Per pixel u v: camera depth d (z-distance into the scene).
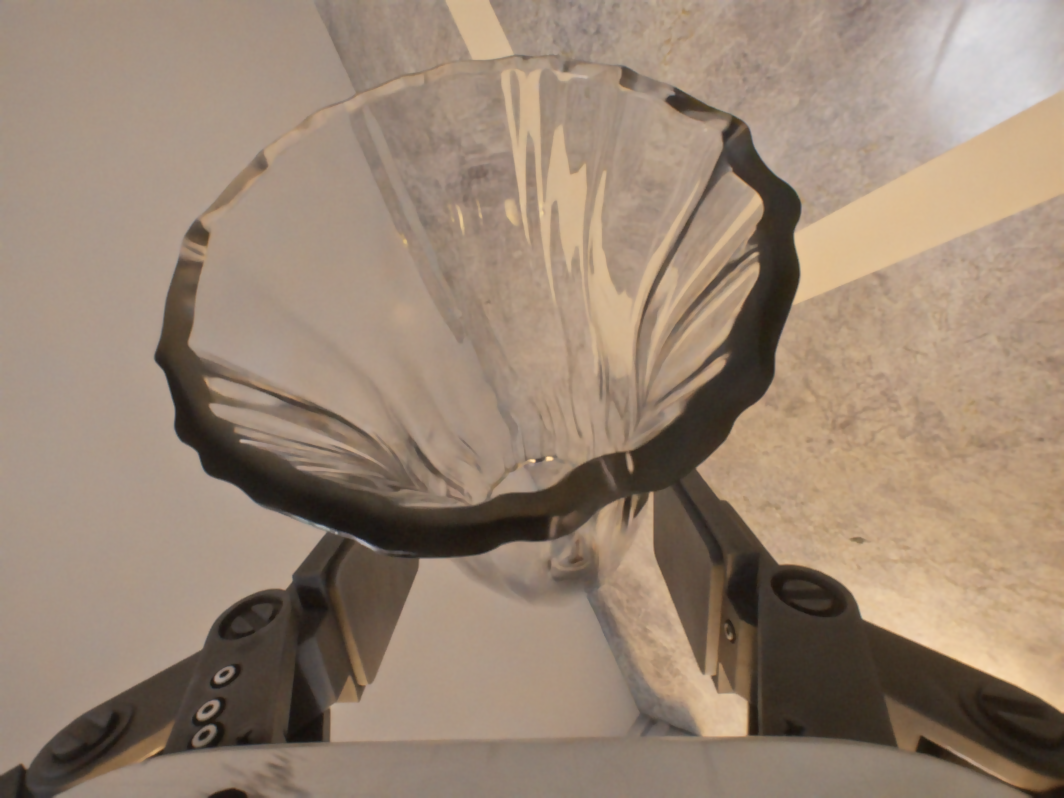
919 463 0.223
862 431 0.237
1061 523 0.193
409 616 0.360
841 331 0.229
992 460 0.203
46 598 0.246
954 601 0.232
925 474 0.223
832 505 0.261
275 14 0.451
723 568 0.069
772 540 0.296
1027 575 0.207
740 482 0.300
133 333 0.304
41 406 0.267
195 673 0.058
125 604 0.264
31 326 0.274
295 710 0.069
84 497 0.267
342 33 0.468
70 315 0.287
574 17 0.278
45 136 0.306
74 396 0.277
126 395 0.292
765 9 0.210
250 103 0.406
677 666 0.408
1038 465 0.193
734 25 0.220
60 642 0.245
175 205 0.343
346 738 0.311
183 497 0.295
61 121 0.314
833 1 0.192
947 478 0.217
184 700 0.054
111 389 0.289
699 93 0.241
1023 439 0.193
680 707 0.424
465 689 0.371
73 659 0.246
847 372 0.233
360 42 0.450
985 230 0.182
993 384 0.195
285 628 0.064
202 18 0.402
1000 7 0.161
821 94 0.205
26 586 0.243
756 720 0.065
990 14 0.163
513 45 0.318
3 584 0.238
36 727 0.231
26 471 0.255
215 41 0.403
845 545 0.263
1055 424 0.185
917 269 0.200
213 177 0.367
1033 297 0.178
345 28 0.461
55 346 0.278
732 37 0.222
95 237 0.307
